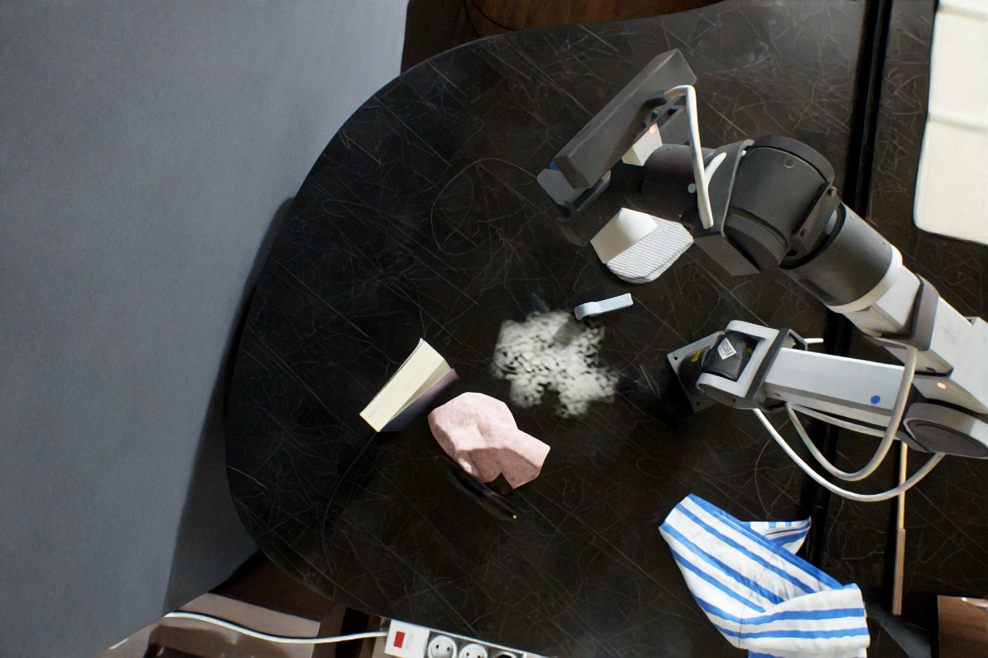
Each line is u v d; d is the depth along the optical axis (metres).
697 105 0.961
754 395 0.684
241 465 0.858
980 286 0.884
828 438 0.844
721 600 0.814
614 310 0.900
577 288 0.906
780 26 0.987
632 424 0.870
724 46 0.980
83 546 0.676
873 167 0.905
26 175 0.491
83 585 0.691
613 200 0.511
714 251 0.407
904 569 0.811
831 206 0.396
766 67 0.973
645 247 0.909
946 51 0.952
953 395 0.450
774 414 0.872
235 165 0.822
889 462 0.837
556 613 0.823
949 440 0.478
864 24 0.988
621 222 0.563
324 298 0.903
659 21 0.988
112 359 0.655
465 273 0.910
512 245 0.918
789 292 0.905
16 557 0.575
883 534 0.820
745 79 0.969
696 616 0.822
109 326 0.638
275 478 0.855
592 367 0.884
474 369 0.884
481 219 0.925
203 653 1.057
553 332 0.894
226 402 0.962
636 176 0.476
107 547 0.723
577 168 0.441
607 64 0.974
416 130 0.952
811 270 0.407
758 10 0.992
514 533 0.842
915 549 0.816
